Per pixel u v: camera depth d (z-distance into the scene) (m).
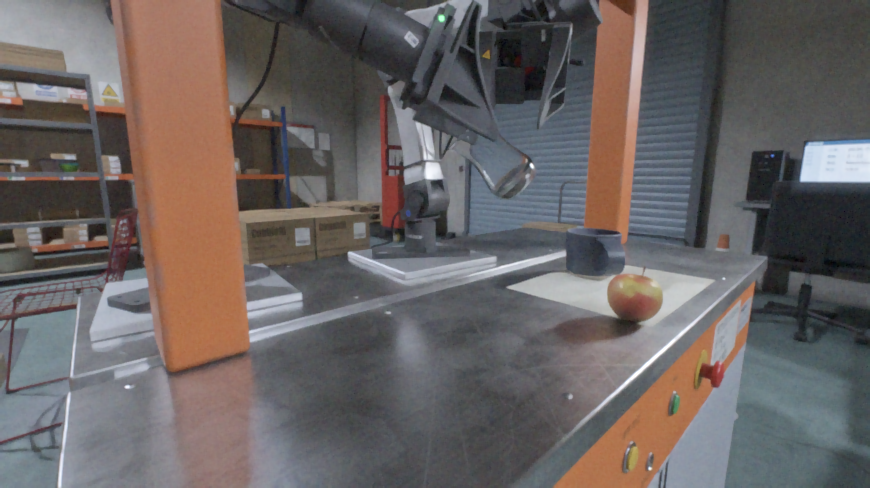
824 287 2.796
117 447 0.243
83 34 4.746
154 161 0.301
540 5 0.544
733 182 3.126
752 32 2.936
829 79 2.662
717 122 3.161
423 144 0.719
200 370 0.339
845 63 2.598
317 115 6.891
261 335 0.434
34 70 3.079
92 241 4.601
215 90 0.322
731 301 0.592
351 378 0.326
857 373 1.776
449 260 0.722
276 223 2.463
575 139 4.035
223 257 0.343
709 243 3.296
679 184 3.353
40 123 3.138
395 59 0.360
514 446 0.244
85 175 3.361
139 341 0.398
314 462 0.230
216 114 0.325
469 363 0.352
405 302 0.521
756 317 2.477
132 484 0.214
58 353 1.966
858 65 2.556
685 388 0.523
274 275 0.612
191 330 0.333
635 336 0.411
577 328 0.433
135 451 0.239
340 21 0.339
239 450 0.240
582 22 0.513
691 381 0.542
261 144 6.312
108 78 4.952
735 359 0.788
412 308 0.497
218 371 0.337
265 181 6.429
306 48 6.608
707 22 3.105
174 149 0.308
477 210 5.158
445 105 0.362
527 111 4.453
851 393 1.613
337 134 7.199
